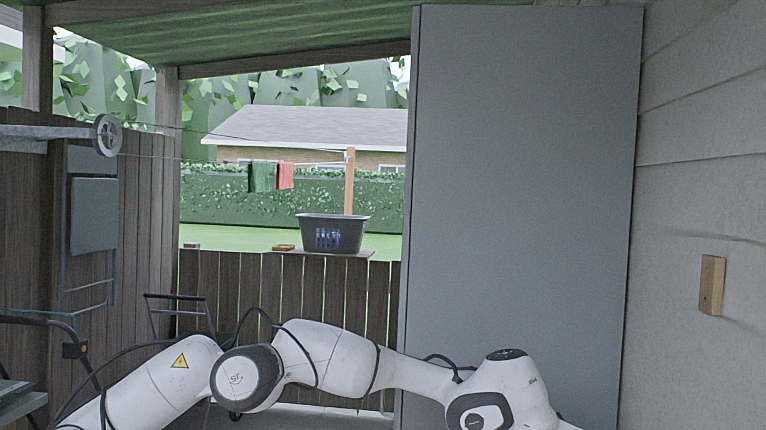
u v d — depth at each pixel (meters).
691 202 0.963
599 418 1.273
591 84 1.243
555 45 1.248
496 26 1.260
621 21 1.230
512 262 1.279
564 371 1.277
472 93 1.272
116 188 3.013
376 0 2.829
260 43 3.426
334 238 3.730
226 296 3.910
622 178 1.244
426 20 1.277
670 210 1.047
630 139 1.239
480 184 1.279
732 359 0.805
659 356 1.081
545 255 1.270
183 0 2.457
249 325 3.901
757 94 0.778
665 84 1.105
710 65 0.915
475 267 1.289
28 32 2.516
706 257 0.858
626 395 1.251
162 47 3.341
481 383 0.965
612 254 1.254
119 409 0.945
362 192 17.371
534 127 1.261
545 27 1.249
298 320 1.024
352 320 3.819
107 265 3.053
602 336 1.264
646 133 1.206
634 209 1.245
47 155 2.593
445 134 1.283
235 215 17.851
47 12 2.529
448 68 1.276
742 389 0.769
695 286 0.927
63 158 2.633
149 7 2.475
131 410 0.946
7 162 2.361
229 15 2.874
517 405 0.947
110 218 2.973
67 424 0.958
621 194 1.246
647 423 1.118
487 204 1.279
